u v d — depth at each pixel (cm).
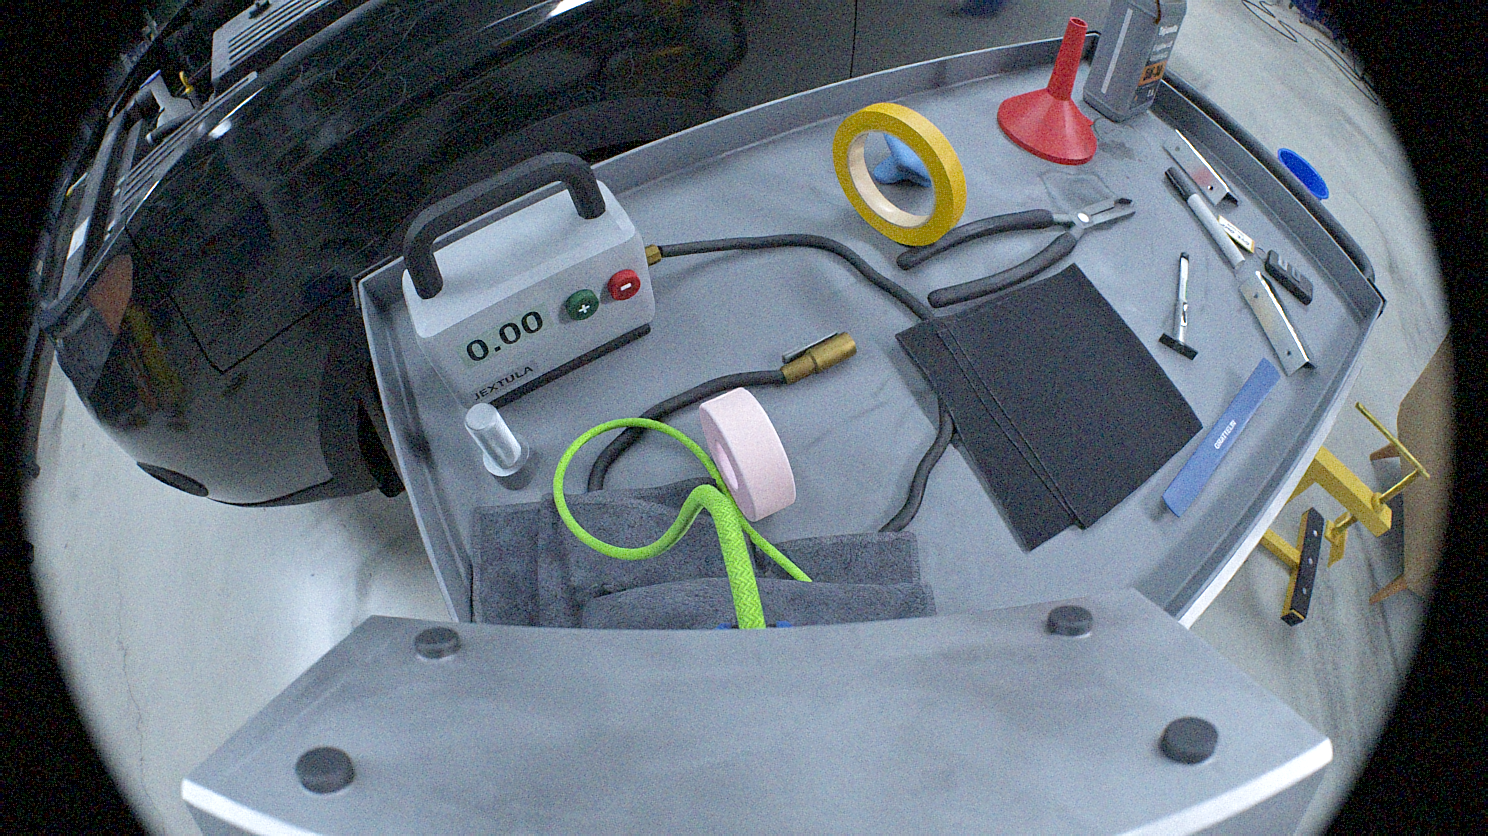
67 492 132.0
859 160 46.4
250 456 72.8
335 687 5.9
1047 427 39.3
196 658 109.8
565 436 40.6
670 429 39.6
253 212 51.0
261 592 119.7
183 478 70.9
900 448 39.5
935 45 106.7
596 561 34.3
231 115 43.6
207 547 124.8
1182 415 39.0
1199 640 5.9
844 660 6.9
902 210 49.9
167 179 42.1
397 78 54.0
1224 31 277.1
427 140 60.9
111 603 114.2
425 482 38.6
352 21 47.9
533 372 41.1
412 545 126.4
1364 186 200.7
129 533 125.7
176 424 61.2
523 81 63.7
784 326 44.3
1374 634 99.6
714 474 38.4
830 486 38.5
